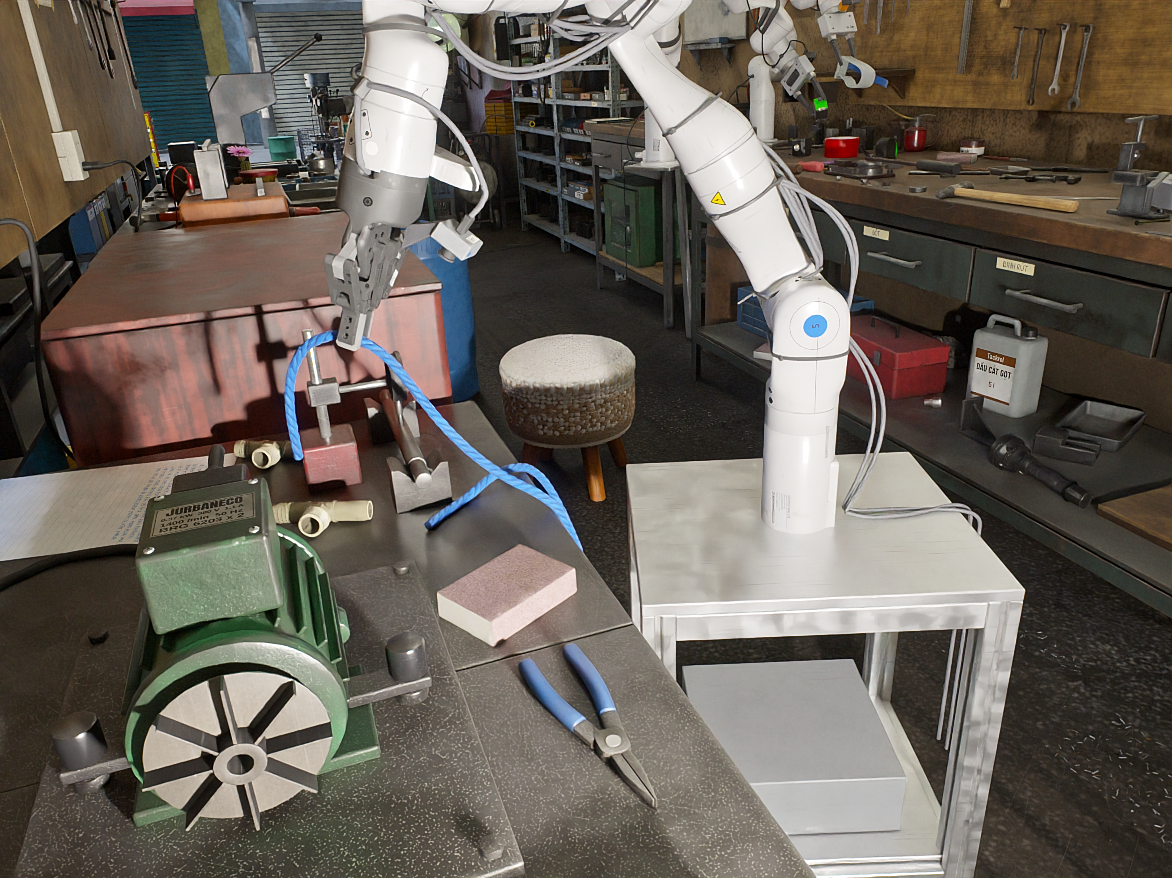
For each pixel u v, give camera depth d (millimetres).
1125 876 1314
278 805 538
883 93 3082
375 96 704
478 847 502
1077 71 2351
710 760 573
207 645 477
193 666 475
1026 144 2589
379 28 690
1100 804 1440
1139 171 1630
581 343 2502
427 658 667
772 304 1055
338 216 1789
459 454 1049
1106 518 1880
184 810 489
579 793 552
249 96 3079
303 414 1188
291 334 1145
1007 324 2780
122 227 2214
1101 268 1646
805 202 1060
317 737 491
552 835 522
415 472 895
